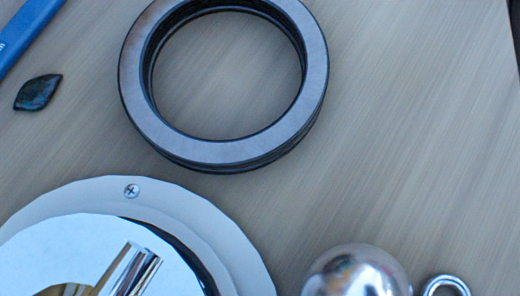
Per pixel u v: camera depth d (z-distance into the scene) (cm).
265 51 36.3
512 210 32.7
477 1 40.4
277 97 34.7
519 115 36.1
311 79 32.9
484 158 34.2
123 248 21.7
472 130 35.1
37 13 34.3
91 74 33.9
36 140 31.2
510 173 33.9
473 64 37.7
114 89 33.6
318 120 34.3
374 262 24.2
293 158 32.8
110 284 20.8
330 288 23.3
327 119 34.4
